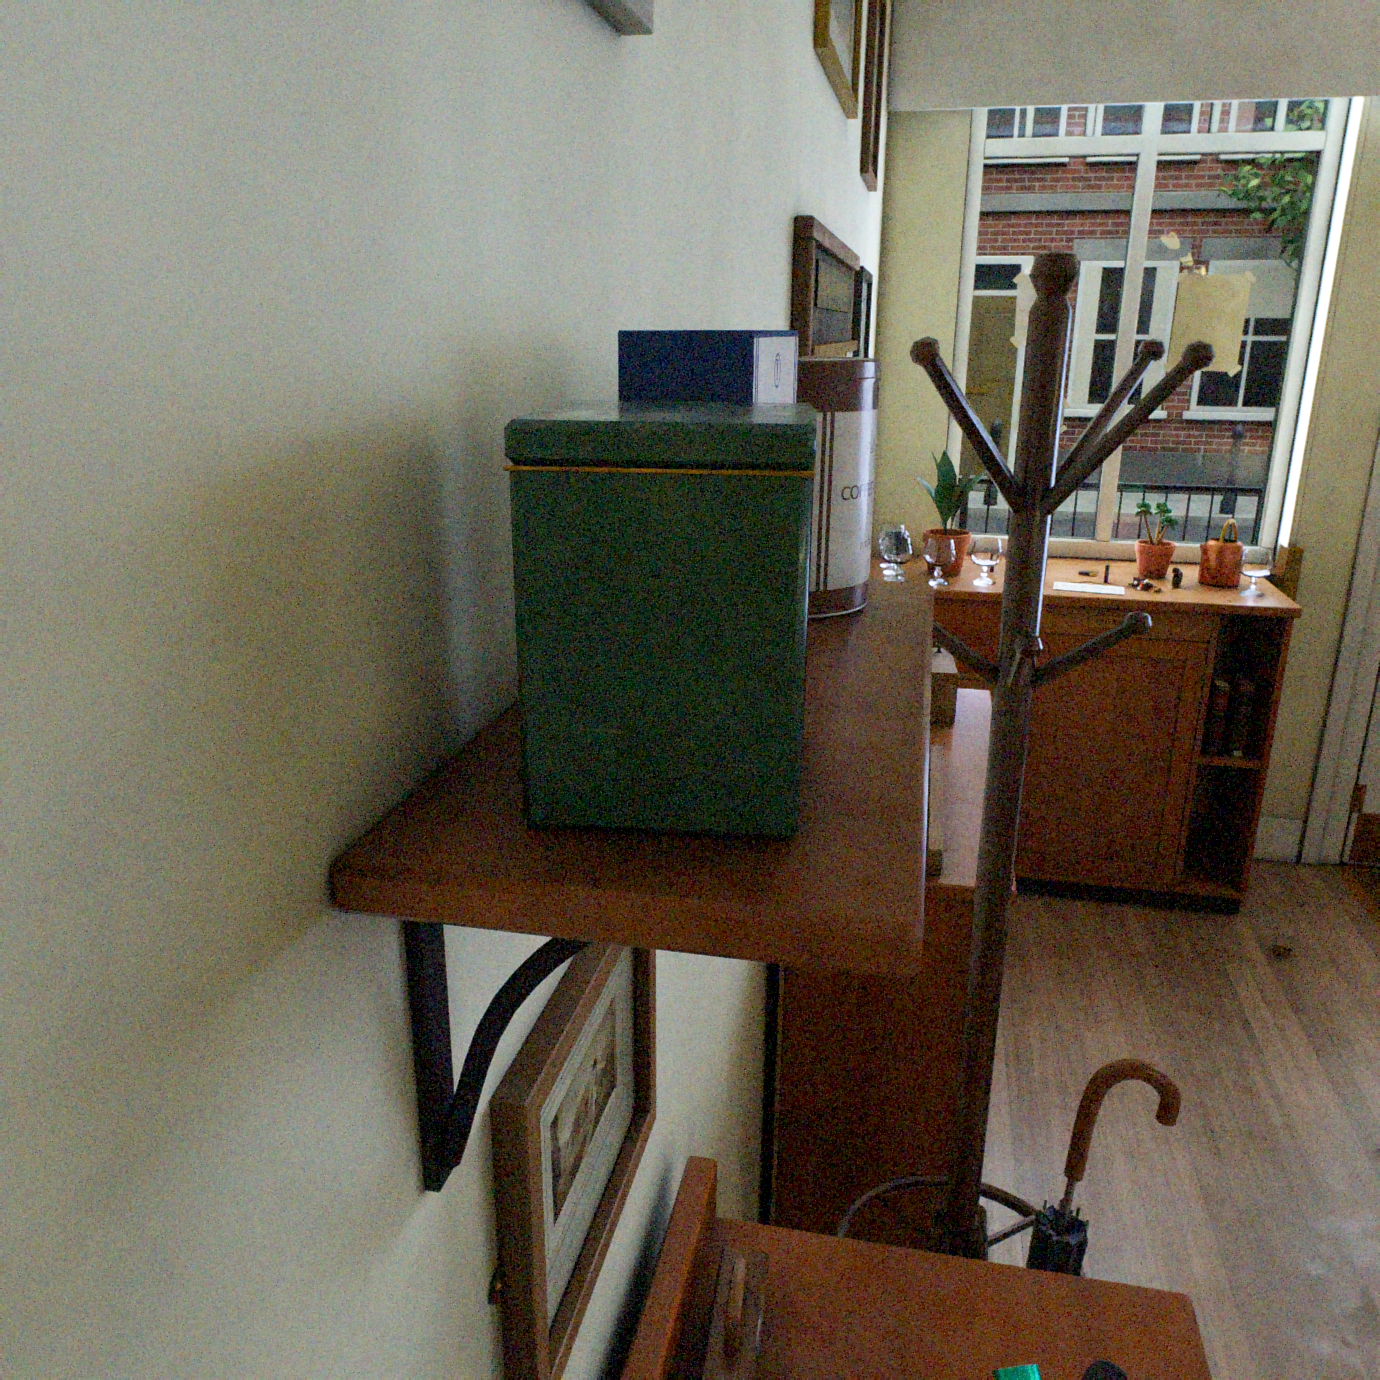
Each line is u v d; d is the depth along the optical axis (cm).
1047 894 367.4
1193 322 361.7
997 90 330.6
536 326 60.5
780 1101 195.9
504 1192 63.5
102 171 28.9
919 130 348.6
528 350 59.6
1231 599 329.4
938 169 350.7
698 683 42.6
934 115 346.6
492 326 54.6
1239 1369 199.9
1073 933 343.8
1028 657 114.9
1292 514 359.0
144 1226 33.5
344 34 39.7
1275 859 391.1
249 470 36.0
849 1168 197.0
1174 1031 296.1
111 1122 31.8
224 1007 36.7
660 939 40.3
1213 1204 237.6
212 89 32.9
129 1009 32.2
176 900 33.9
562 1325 73.9
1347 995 312.8
